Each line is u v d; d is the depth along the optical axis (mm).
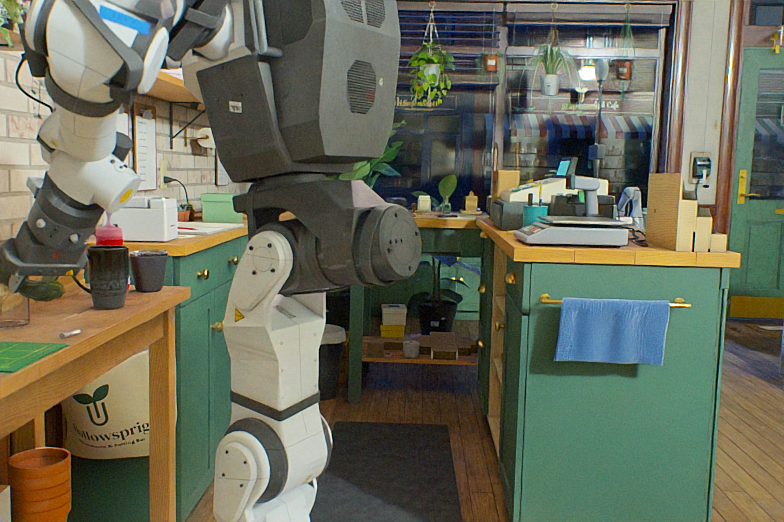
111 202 1043
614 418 2155
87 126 904
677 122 6018
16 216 2011
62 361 1244
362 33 1175
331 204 1164
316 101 1122
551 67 5372
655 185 2305
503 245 2380
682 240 2101
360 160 1277
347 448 3127
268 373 1281
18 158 2012
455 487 2767
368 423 3442
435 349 3828
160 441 1892
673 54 5982
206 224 2800
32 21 812
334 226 1165
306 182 1189
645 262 2094
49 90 867
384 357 3809
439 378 4239
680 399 2142
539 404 2160
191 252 2198
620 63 5328
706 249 2101
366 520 2487
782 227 6101
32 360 1160
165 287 1904
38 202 1076
